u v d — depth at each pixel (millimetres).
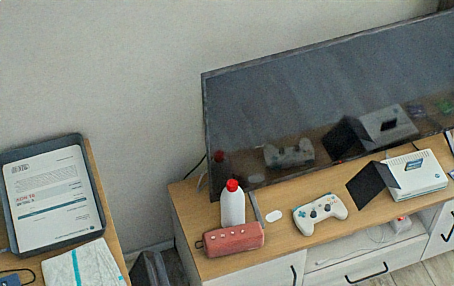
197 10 1741
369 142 2056
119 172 2136
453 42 1818
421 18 1707
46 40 1654
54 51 1688
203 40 1828
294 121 1851
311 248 2238
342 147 2027
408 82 1889
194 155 2196
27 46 1648
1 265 1703
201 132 2119
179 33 1781
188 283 2473
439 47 1815
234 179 1886
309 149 1977
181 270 2506
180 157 2180
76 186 1834
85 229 1752
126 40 1739
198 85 1954
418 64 1841
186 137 2114
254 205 2039
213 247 1922
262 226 2027
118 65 1795
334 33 1976
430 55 1828
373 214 2044
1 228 1770
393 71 1828
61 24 1632
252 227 1951
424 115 2045
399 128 2053
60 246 1714
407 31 1720
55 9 1594
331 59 1706
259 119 1794
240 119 1768
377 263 2267
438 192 2084
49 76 1744
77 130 1930
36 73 1722
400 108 1973
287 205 2073
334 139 1981
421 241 2254
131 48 1765
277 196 2094
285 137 1893
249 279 2036
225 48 1878
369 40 1699
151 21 1719
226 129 1780
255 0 1780
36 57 1683
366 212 2049
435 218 2181
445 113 2076
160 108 1975
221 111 1719
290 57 1651
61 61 1720
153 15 1706
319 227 2023
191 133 2107
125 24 1698
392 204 2064
